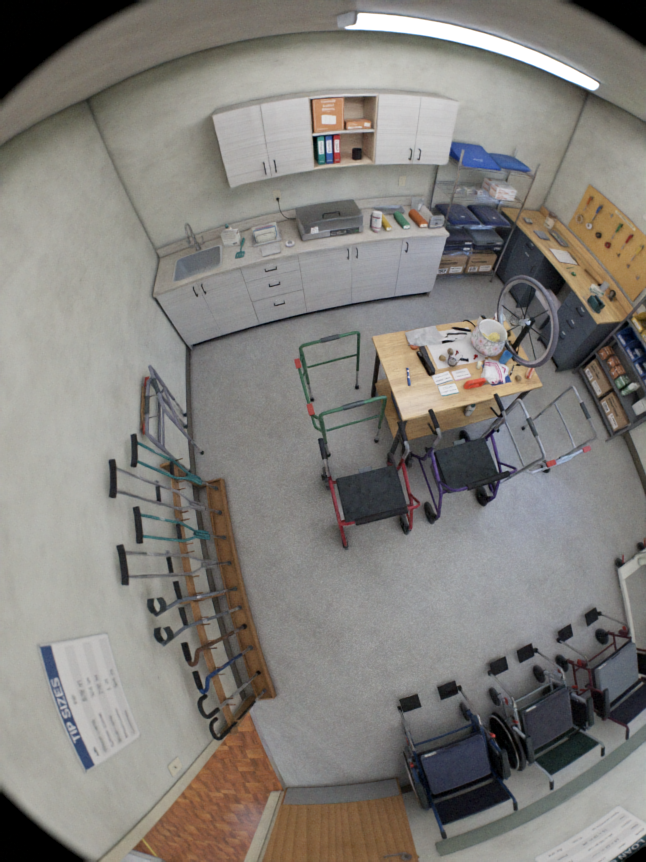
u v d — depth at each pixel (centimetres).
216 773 160.9
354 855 78.8
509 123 169.5
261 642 211.2
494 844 69.2
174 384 248.7
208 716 117.8
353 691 198.7
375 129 158.7
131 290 182.0
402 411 189.8
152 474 182.2
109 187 134.0
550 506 249.1
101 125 94.7
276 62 103.6
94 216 123.3
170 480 206.2
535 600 221.3
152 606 127.3
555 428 275.2
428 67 120.0
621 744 101.6
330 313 316.7
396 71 124.2
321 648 211.1
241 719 152.4
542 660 201.8
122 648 99.3
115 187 142.3
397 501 195.2
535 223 264.3
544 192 250.8
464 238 278.9
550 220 252.6
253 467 259.6
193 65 84.8
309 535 241.5
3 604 48.4
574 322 245.5
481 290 335.8
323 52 102.3
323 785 163.3
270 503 249.6
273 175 179.1
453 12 23.5
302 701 194.6
